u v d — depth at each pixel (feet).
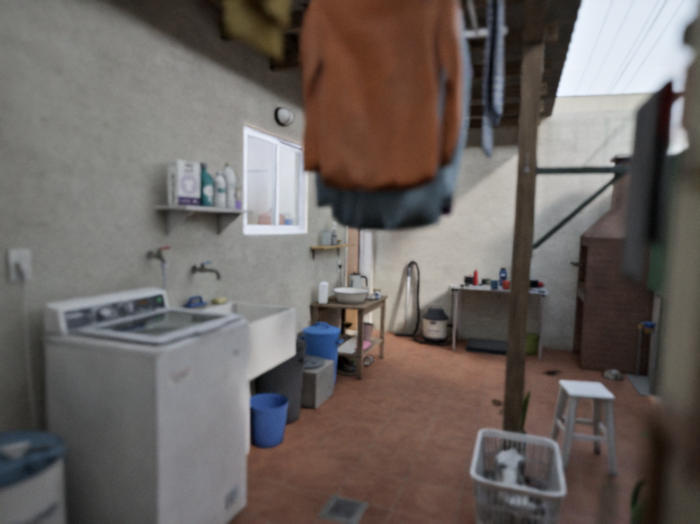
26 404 6.016
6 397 5.773
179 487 5.841
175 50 8.204
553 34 9.055
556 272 17.559
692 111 2.088
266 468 8.641
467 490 8.076
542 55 8.043
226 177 9.102
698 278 1.911
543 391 13.100
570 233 17.297
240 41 10.023
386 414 11.243
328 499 7.714
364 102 4.648
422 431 10.358
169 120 8.156
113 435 5.670
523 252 8.381
